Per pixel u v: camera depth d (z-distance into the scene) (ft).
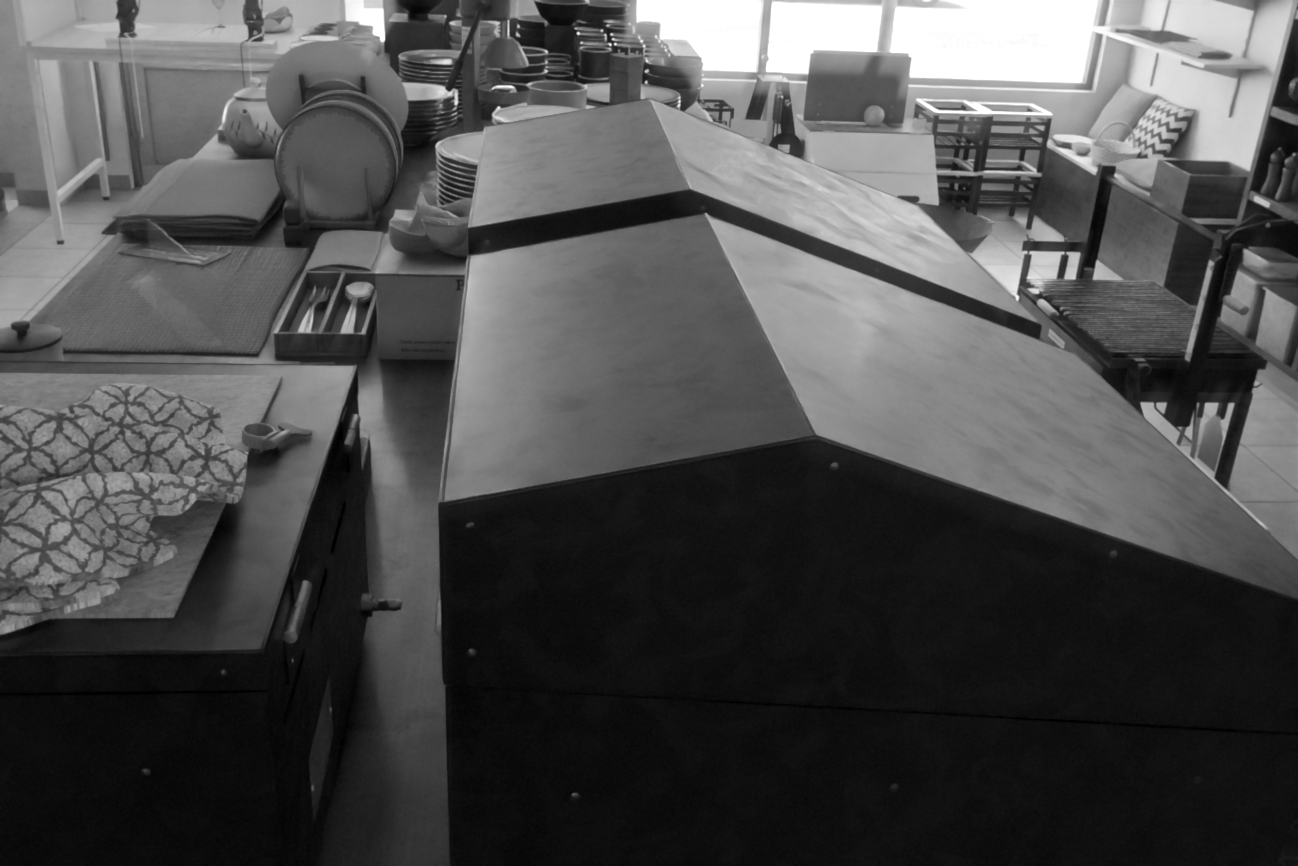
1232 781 2.239
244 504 2.461
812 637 2.014
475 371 2.292
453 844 2.134
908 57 20.665
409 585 3.656
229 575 2.227
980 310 3.359
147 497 2.224
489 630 1.951
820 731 2.103
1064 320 11.289
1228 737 2.193
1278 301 15.896
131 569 2.178
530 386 2.190
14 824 2.141
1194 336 10.450
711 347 2.221
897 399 2.198
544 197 3.302
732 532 1.915
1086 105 22.394
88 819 2.150
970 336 2.896
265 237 6.658
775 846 2.205
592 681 2.011
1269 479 13.278
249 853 2.212
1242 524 2.363
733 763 2.115
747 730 2.087
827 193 3.942
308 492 2.518
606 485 1.859
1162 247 18.312
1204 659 2.108
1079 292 12.126
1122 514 2.115
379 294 5.084
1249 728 2.184
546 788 2.101
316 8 20.020
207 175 7.269
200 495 2.270
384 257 5.235
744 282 2.512
